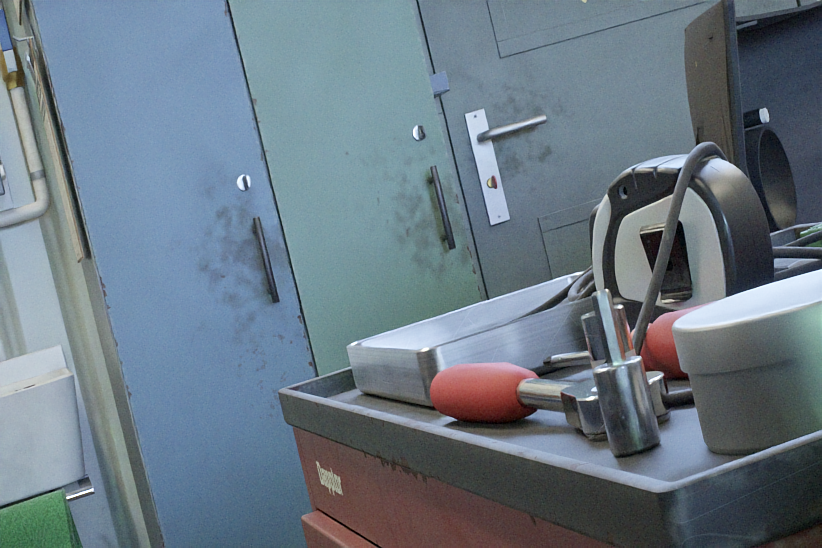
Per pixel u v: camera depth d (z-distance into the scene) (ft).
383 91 9.138
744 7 11.390
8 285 10.158
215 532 8.850
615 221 2.736
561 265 11.011
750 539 1.472
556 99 11.045
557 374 2.854
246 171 8.944
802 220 5.715
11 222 10.013
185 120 8.873
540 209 10.997
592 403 2.062
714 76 4.314
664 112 11.228
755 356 1.690
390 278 9.118
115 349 8.815
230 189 8.920
